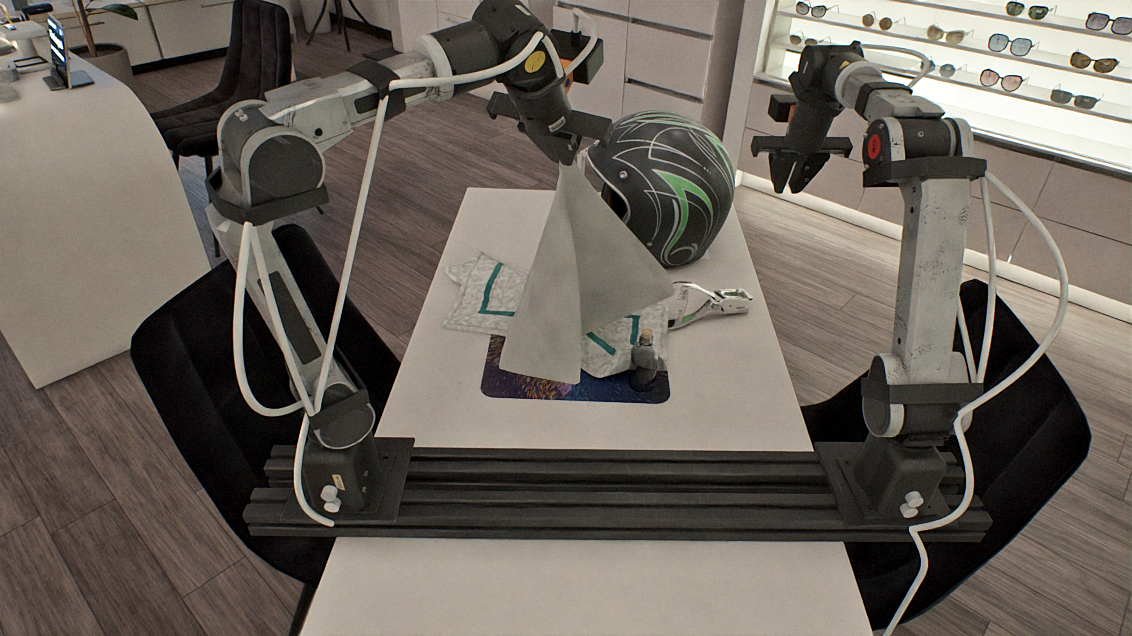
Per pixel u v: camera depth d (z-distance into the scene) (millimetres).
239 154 536
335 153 3541
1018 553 1658
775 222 3014
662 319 1133
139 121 2038
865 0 2738
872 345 2315
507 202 1490
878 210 2841
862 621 721
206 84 4411
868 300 2534
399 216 2998
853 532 792
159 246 2164
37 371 2047
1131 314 2424
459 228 1392
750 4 2832
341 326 1307
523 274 1209
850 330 2382
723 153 1200
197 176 3294
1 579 1552
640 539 795
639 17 3186
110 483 1783
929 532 793
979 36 2524
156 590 1540
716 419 962
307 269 1231
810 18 2763
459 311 1153
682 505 796
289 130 528
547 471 828
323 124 555
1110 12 2239
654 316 1146
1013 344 986
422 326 1124
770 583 756
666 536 792
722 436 935
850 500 792
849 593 747
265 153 521
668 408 978
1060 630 1499
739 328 1135
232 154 553
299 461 665
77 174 1927
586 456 848
